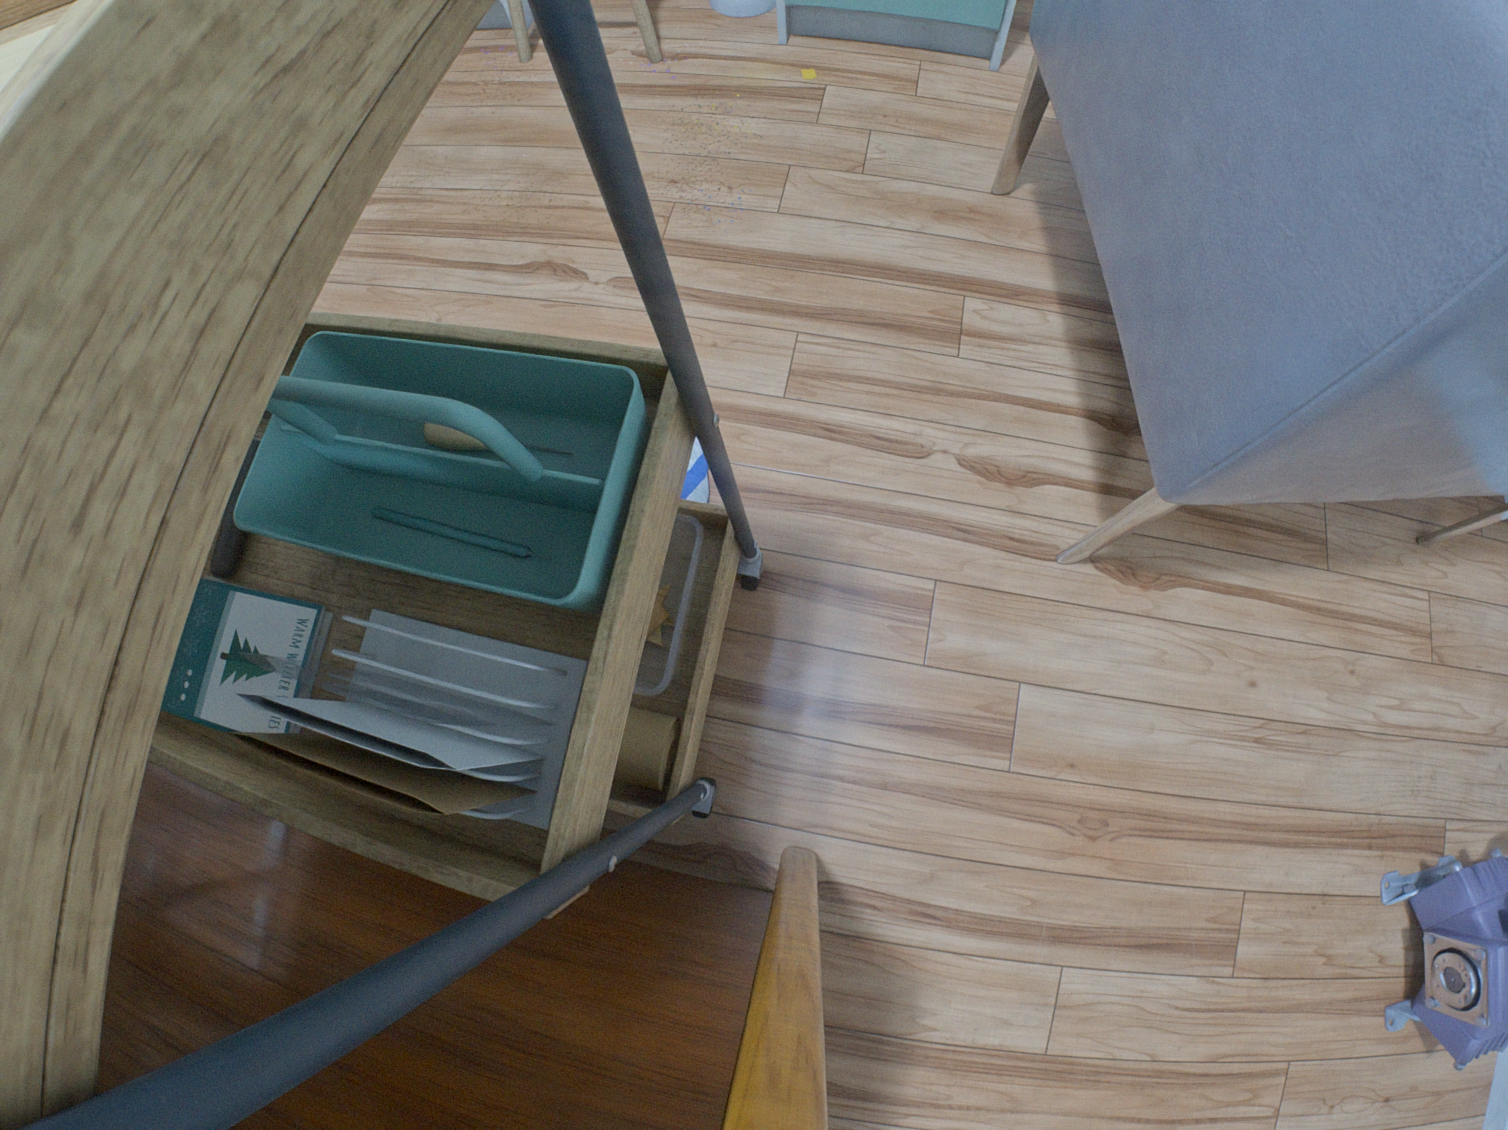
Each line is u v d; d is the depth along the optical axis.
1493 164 0.209
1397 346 0.291
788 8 1.128
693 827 0.774
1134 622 0.826
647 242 0.261
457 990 0.333
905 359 0.953
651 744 0.637
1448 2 0.209
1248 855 0.727
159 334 0.088
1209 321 0.451
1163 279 0.512
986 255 1.006
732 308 0.991
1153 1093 0.645
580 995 0.370
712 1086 0.298
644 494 0.387
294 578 0.438
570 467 0.450
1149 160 0.508
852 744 0.797
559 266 1.031
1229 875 0.722
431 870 0.326
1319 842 0.724
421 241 1.067
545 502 0.433
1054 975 0.701
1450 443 0.398
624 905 0.561
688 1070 0.309
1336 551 0.840
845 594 0.853
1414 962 0.659
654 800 0.692
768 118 1.116
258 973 0.275
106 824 0.085
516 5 1.086
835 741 0.799
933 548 0.867
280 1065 0.107
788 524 0.885
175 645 0.099
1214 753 0.769
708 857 0.763
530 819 0.380
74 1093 0.070
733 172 1.077
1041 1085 0.660
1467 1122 0.570
